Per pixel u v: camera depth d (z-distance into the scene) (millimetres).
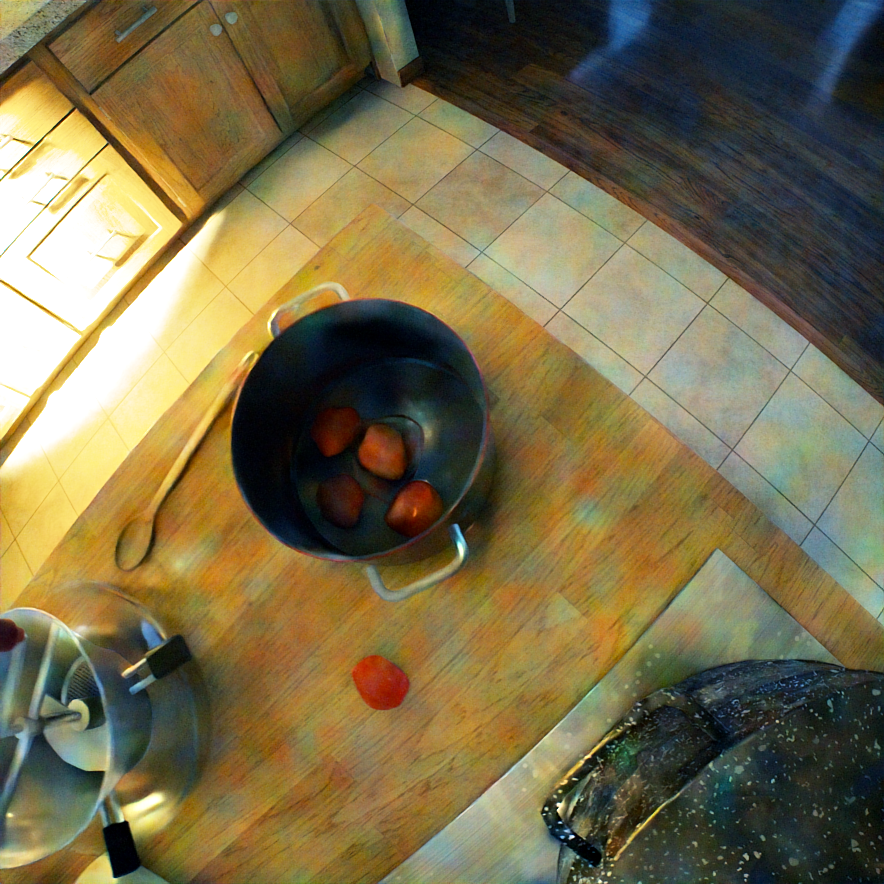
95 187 1436
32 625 425
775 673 349
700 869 215
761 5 1832
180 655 440
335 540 565
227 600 571
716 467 1405
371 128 1911
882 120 1604
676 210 1624
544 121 1797
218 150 1689
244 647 554
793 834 209
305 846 487
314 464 590
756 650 471
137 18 1189
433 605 537
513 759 485
